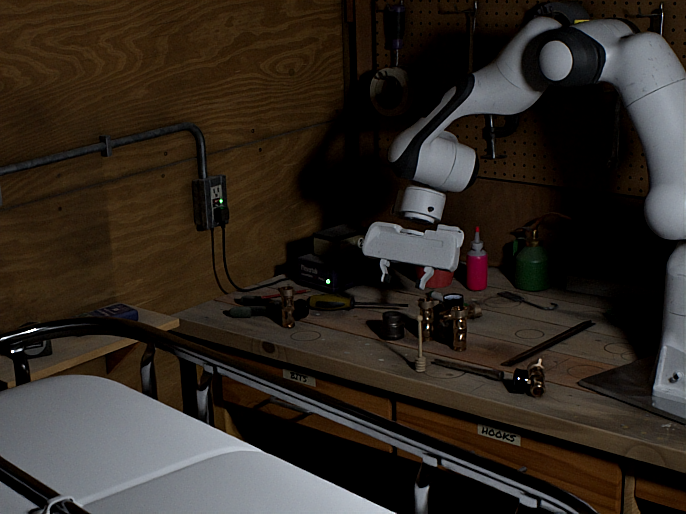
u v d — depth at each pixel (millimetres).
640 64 2139
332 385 2613
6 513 1468
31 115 2594
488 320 2705
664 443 2088
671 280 2199
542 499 1363
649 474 2155
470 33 2860
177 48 2825
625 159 2697
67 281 2748
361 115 3205
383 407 2528
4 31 2508
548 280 2857
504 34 2820
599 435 2159
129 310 2699
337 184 3295
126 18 2710
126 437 1644
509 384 2370
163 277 2940
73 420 1709
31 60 2566
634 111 2164
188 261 2984
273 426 3318
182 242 2958
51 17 2578
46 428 1691
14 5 2512
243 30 2952
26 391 1824
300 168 3185
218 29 2898
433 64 2978
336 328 2730
